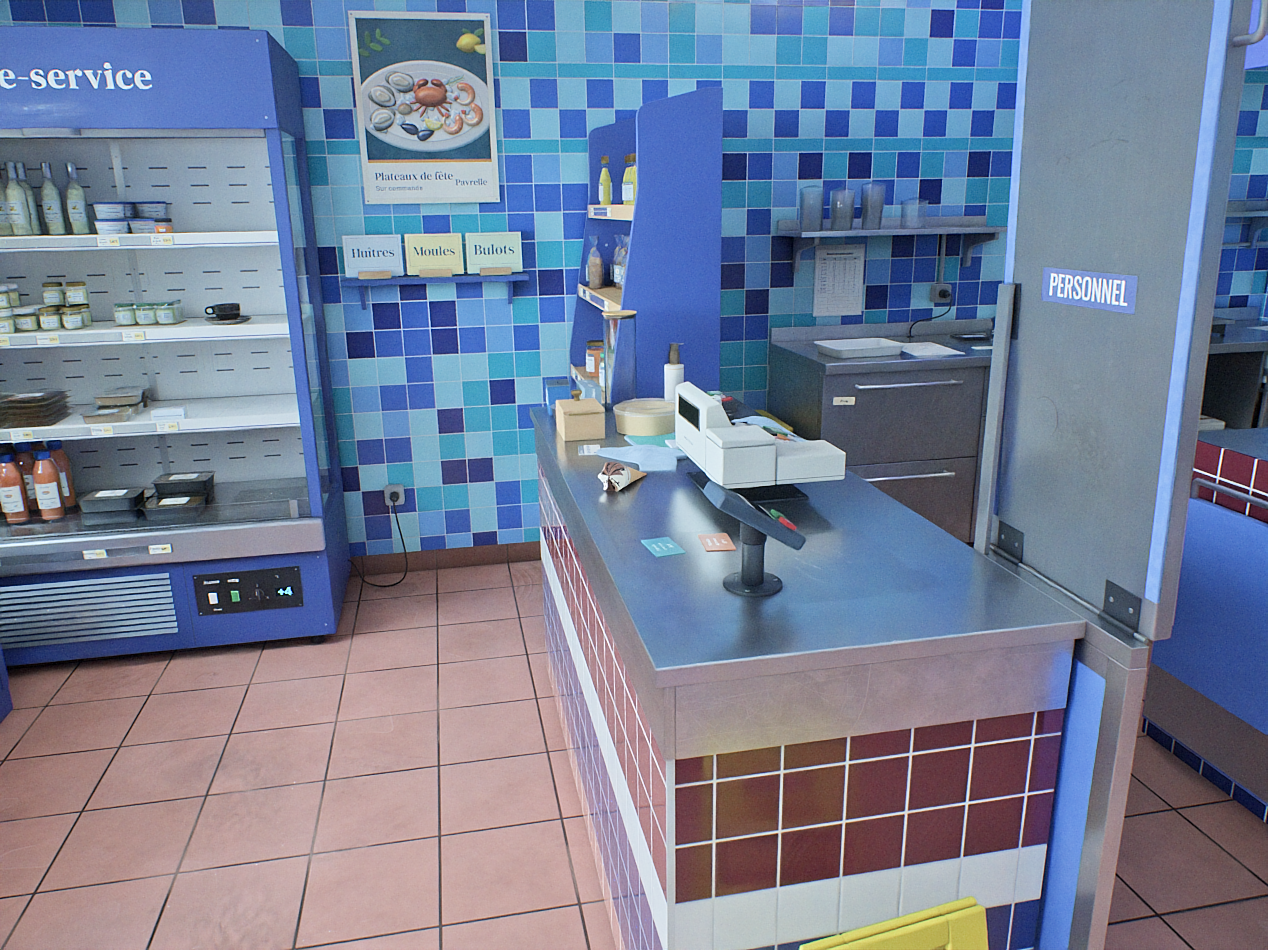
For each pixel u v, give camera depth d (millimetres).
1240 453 2253
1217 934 1913
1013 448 1537
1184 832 2221
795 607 1406
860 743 1336
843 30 3648
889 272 3958
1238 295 4332
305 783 2470
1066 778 1424
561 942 1922
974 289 4057
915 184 3876
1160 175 1167
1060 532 1439
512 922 1978
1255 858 2130
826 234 3577
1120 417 1282
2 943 1945
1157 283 1190
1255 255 4292
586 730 2138
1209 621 2295
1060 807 1444
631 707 1523
